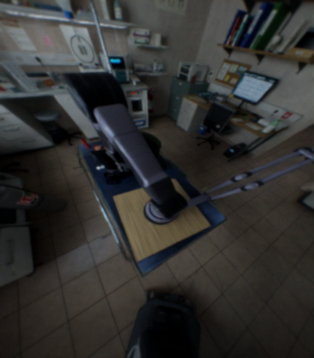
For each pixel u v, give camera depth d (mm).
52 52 1251
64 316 821
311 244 1285
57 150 1803
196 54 1914
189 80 1881
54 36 1170
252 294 984
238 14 1232
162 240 547
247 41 1267
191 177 1717
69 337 769
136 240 537
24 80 1076
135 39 1361
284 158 324
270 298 980
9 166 1456
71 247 1067
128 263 1035
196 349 699
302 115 1361
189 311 794
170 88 2248
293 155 329
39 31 1109
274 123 1250
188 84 1863
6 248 803
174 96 2257
